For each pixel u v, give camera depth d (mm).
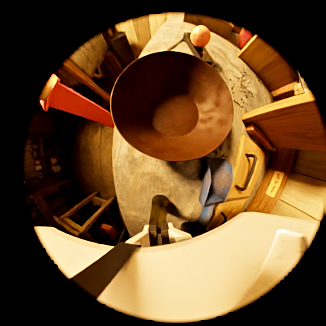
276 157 151
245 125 127
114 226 968
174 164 130
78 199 870
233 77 84
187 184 145
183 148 98
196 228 161
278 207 123
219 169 137
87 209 1004
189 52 58
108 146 790
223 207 173
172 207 158
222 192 133
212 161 137
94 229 1244
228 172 121
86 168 790
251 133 129
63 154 576
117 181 122
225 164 127
